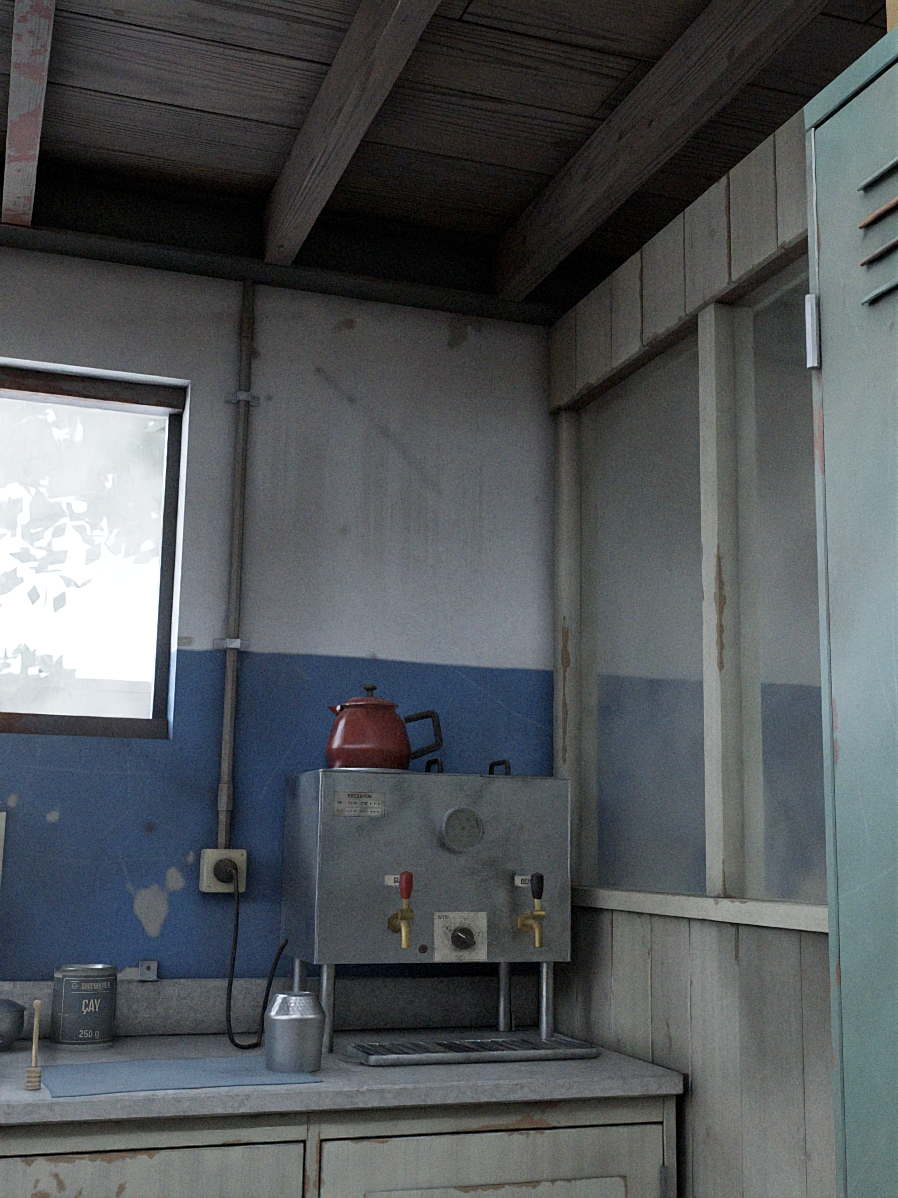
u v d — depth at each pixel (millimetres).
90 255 2464
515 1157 1926
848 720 1016
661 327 2292
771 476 2888
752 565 2108
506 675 2621
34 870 2290
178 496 2554
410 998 2440
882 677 982
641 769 2682
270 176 2426
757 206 2027
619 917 2280
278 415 2555
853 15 1931
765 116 2200
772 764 2779
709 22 1901
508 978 2446
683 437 2833
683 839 2688
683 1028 2054
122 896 2329
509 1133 1929
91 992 2138
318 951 2136
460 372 2691
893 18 1085
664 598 2759
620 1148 1978
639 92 2099
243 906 2392
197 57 2062
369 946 2163
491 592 2638
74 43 2032
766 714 2793
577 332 2627
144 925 2333
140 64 2083
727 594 2085
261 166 2390
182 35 2008
